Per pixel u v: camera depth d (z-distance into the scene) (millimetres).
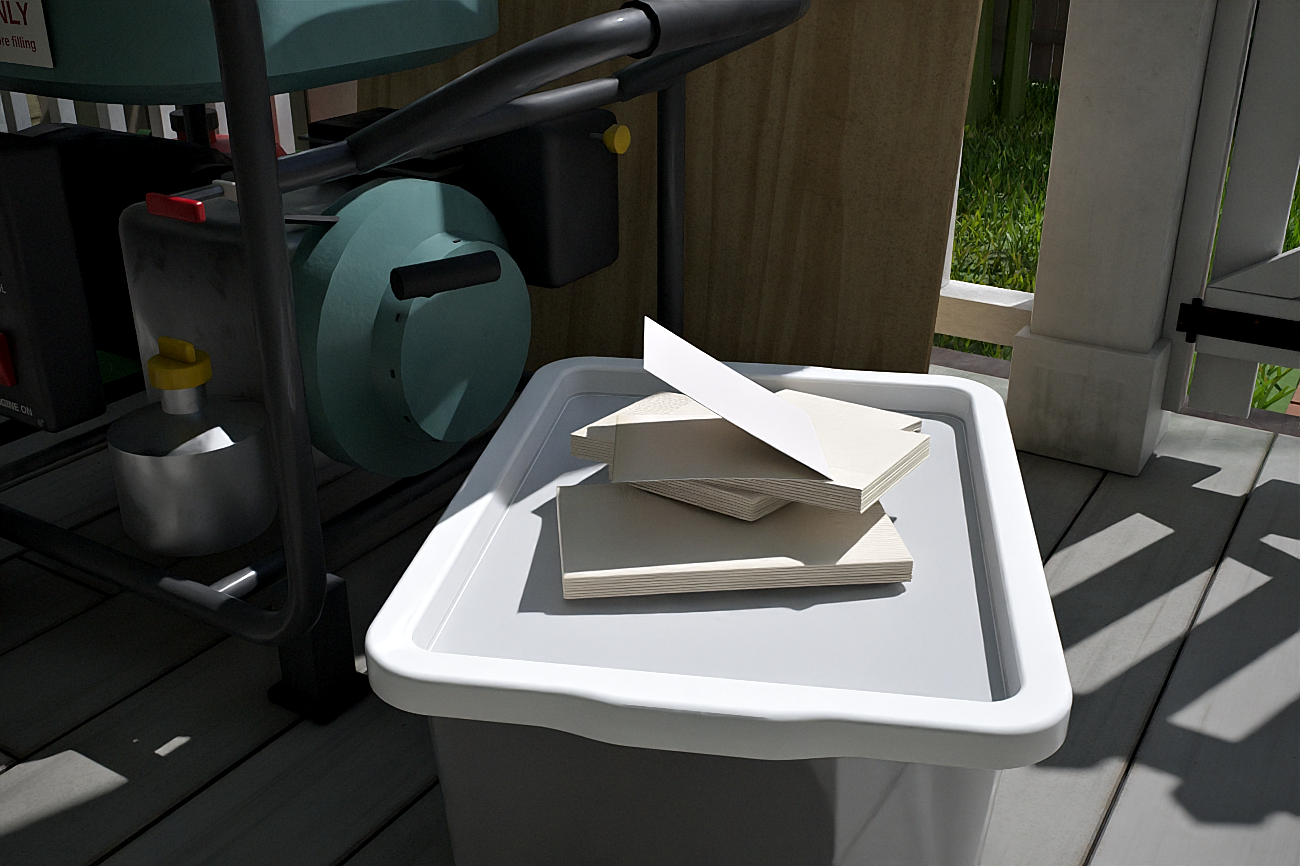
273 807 877
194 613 915
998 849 838
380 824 863
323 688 962
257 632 882
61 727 958
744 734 594
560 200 1070
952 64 1222
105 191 1114
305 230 989
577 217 1096
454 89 731
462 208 1028
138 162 1132
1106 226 1274
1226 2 1203
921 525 811
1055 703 598
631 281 1459
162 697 992
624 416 857
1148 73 1205
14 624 1087
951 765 591
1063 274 1313
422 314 957
